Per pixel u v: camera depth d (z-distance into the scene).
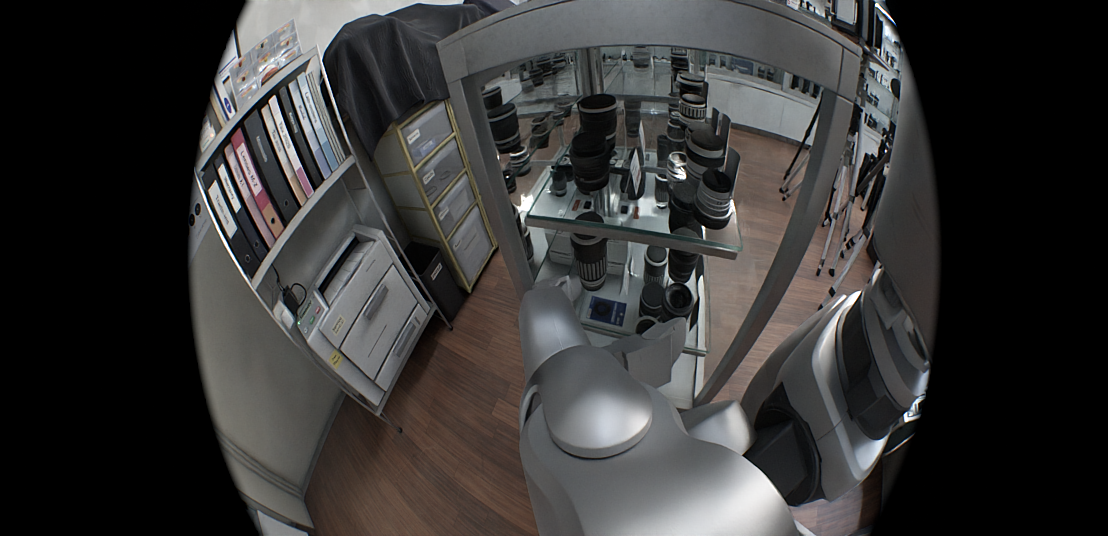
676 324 0.161
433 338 1.109
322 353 0.492
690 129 0.381
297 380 0.655
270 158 0.292
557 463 0.057
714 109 0.364
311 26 0.399
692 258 0.447
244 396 0.306
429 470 0.710
